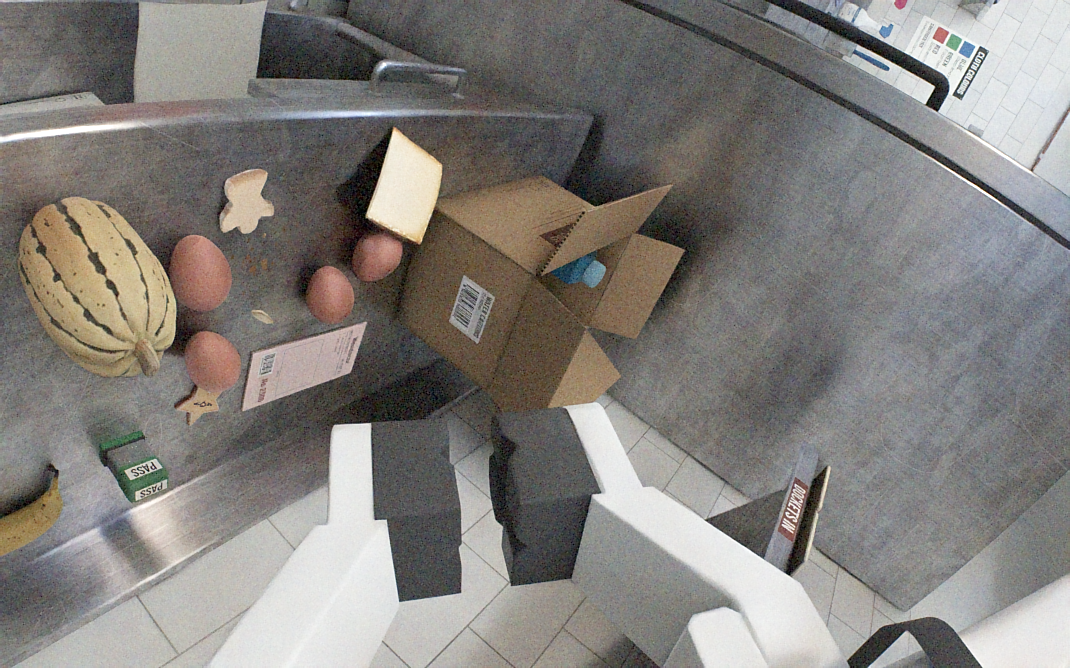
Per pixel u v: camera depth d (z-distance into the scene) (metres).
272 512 0.731
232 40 1.056
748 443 1.096
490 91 0.974
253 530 0.712
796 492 0.639
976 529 0.873
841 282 0.913
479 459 0.972
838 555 1.046
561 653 0.727
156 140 0.421
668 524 0.059
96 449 0.541
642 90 1.008
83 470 0.539
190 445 0.669
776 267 0.970
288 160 0.551
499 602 0.762
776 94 0.881
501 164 0.882
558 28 1.058
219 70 1.075
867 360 0.922
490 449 1.001
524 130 0.874
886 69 2.305
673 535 0.058
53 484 0.494
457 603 0.739
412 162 0.680
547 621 0.762
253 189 0.519
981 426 0.832
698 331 1.091
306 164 0.573
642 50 0.983
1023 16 1.983
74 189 0.383
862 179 0.845
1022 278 0.739
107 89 0.905
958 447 0.863
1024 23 1.991
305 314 0.717
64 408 0.481
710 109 0.951
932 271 0.821
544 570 0.071
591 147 1.101
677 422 1.174
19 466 0.463
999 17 2.049
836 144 0.852
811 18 0.845
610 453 0.068
